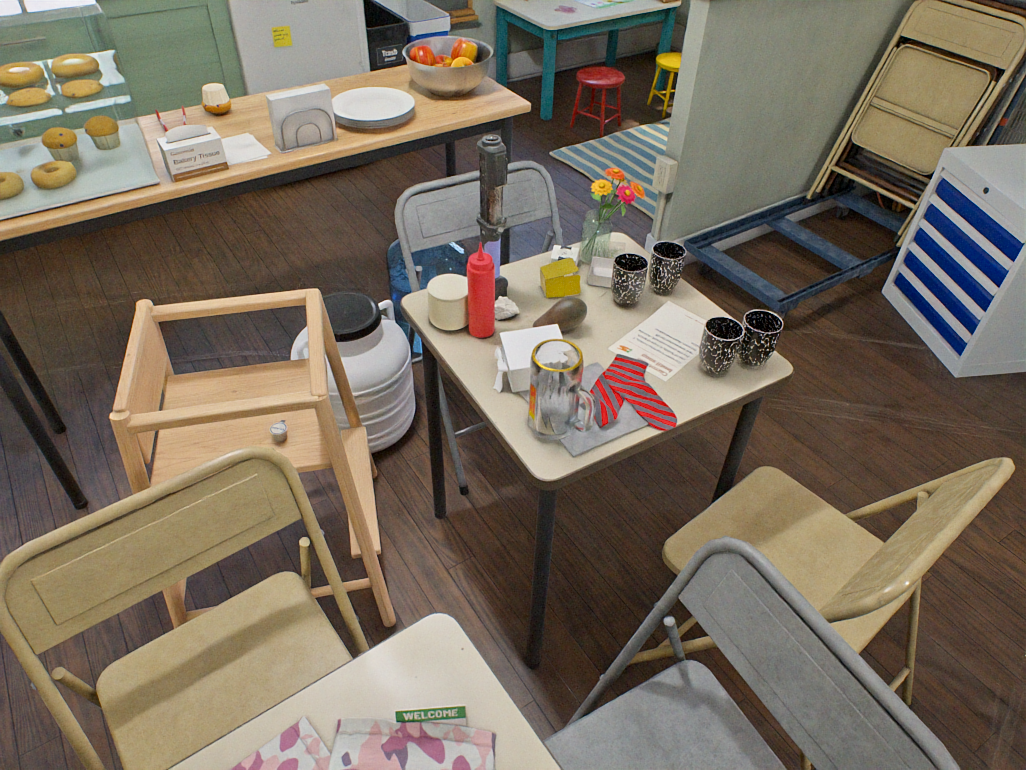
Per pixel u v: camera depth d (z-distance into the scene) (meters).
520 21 3.933
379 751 0.891
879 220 3.108
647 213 3.314
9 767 1.552
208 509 1.186
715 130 2.657
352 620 1.355
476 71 2.000
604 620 1.835
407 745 0.894
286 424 1.561
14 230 1.521
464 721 0.906
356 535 1.590
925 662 1.773
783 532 1.519
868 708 0.943
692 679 1.283
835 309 2.822
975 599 1.903
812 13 2.582
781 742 1.627
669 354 1.464
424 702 0.943
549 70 3.867
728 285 2.925
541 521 1.358
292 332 2.644
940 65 2.719
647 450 2.261
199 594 1.862
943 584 1.934
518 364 1.342
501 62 4.211
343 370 1.791
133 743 1.183
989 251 2.351
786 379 1.426
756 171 2.937
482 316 1.452
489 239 1.495
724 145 2.734
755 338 1.377
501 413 1.332
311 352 1.444
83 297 2.769
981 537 2.048
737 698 1.697
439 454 1.878
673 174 2.675
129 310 2.716
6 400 2.356
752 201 3.042
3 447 2.210
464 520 2.051
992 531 2.064
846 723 0.962
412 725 0.895
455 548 1.982
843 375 2.540
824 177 3.072
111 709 1.222
